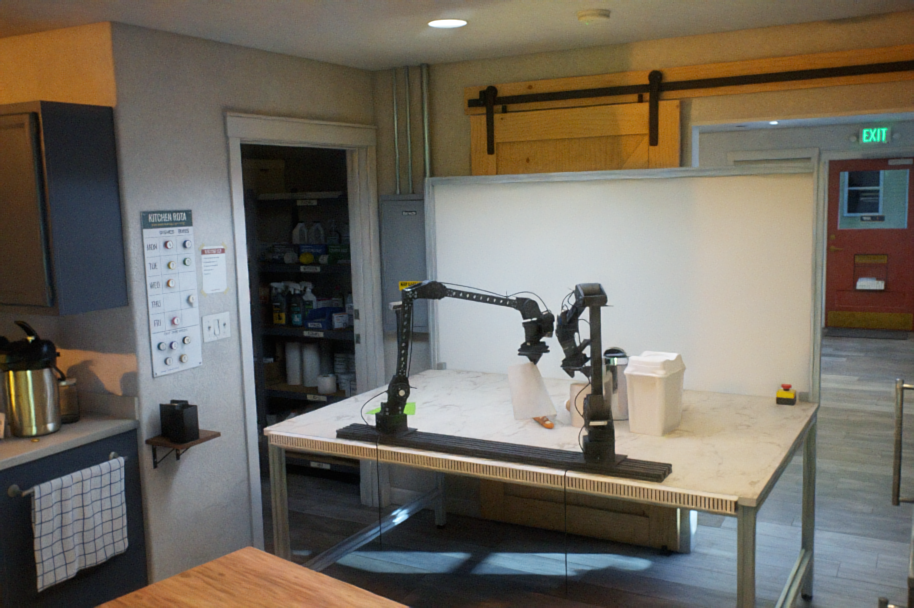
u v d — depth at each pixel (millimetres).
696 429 3311
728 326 3835
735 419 3438
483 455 3024
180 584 2142
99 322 3528
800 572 3520
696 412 3560
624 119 4102
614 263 4056
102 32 3314
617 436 3246
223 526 3902
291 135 4181
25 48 3530
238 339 3941
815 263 3592
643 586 3927
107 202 3332
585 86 4205
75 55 3399
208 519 3819
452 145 4607
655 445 3120
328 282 5832
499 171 4462
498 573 4101
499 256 4346
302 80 4268
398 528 4689
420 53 4235
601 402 2856
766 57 3822
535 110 4362
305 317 5446
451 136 4603
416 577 4085
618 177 3954
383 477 4993
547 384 4151
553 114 4266
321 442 3322
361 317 4891
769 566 4100
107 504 3303
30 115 3078
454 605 3796
